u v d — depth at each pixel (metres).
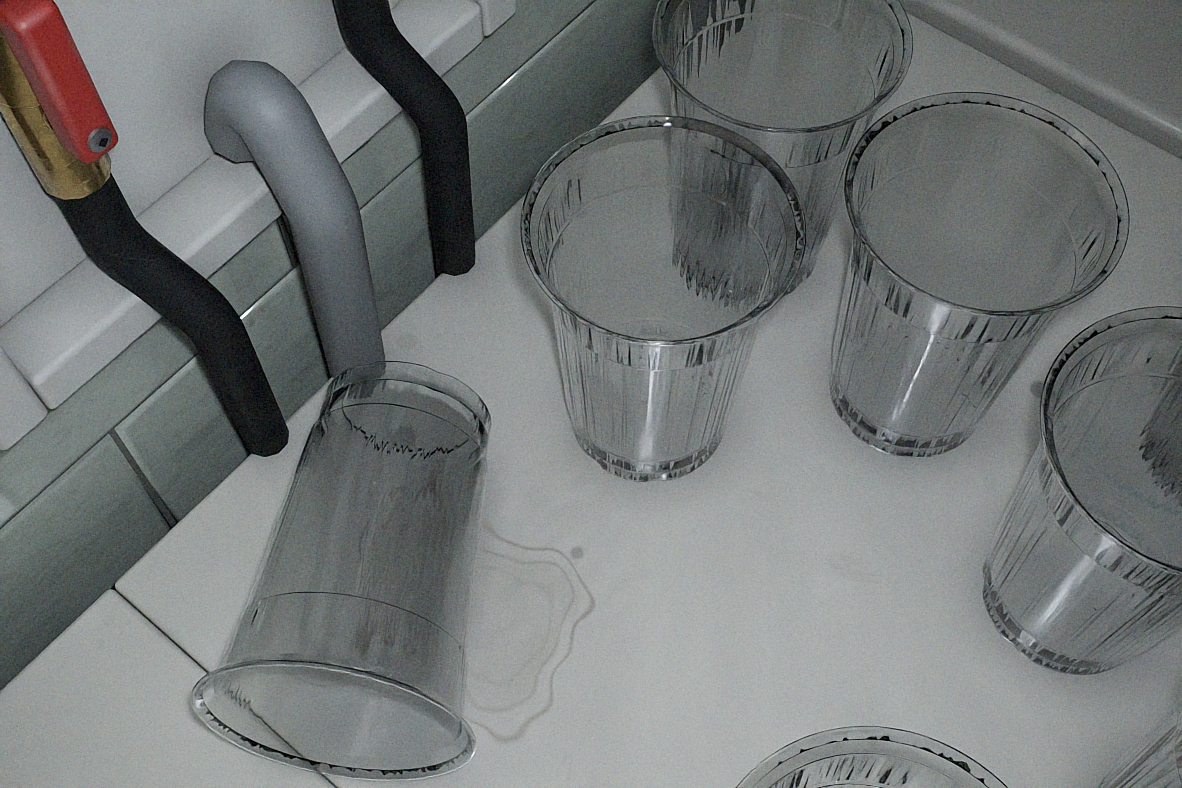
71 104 0.350
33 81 0.344
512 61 0.603
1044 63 0.675
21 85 0.357
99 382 0.494
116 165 0.435
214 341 0.460
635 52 0.700
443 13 0.508
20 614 0.538
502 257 0.610
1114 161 0.638
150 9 0.408
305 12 0.467
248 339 0.481
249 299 0.542
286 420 0.568
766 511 0.546
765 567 0.533
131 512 0.561
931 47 0.675
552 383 0.576
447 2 0.511
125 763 0.494
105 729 0.501
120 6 0.398
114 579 0.581
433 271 0.657
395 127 0.557
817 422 0.567
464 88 0.583
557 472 0.555
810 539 0.540
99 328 0.437
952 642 0.518
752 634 0.519
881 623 0.522
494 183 0.656
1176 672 0.512
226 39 0.443
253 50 0.456
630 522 0.543
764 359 0.582
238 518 0.544
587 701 0.506
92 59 0.401
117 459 0.531
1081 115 0.653
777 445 0.561
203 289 0.450
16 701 0.506
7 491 0.487
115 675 0.511
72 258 0.443
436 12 0.508
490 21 0.521
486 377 0.578
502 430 0.565
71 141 0.361
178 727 0.501
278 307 0.563
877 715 0.503
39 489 0.502
